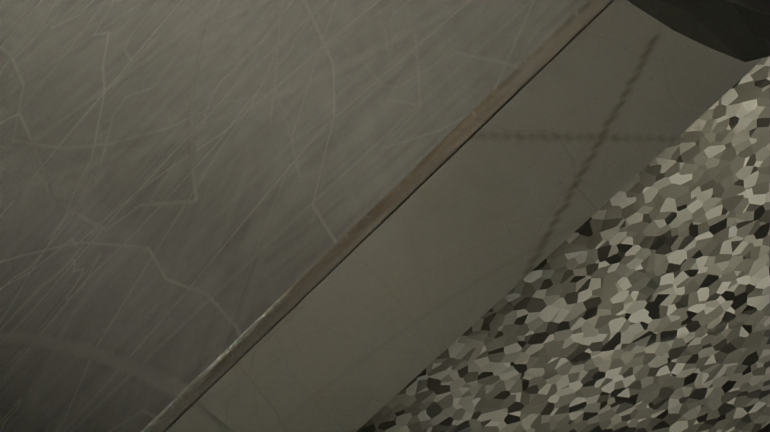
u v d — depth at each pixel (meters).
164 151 0.233
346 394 0.217
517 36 0.194
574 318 0.226
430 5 0.207
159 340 0.216
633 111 0.201
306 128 0.214
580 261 0.219
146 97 0.242
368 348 0.213
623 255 0.221
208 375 0.208
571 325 0.226
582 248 0.217
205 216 0.221
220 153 0.224
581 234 0.215
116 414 0.216
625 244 0.219
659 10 0.085
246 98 0.225
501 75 0.194
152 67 0.244
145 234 0.228
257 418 0.215
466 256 0.208
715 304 0.233
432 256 0.206
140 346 0.218
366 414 0.221
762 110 0.211
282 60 0.224
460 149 0.196
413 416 0.228
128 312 0.223
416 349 0.216
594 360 0.233
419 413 0.228
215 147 0.226
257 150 0.219
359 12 0.217
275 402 0.214
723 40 0.083
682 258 0.225
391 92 0.206
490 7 0.200
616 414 0.242
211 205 0.221
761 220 0.225
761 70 0.207
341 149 0.208
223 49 0.234
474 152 0.197
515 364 0.228
